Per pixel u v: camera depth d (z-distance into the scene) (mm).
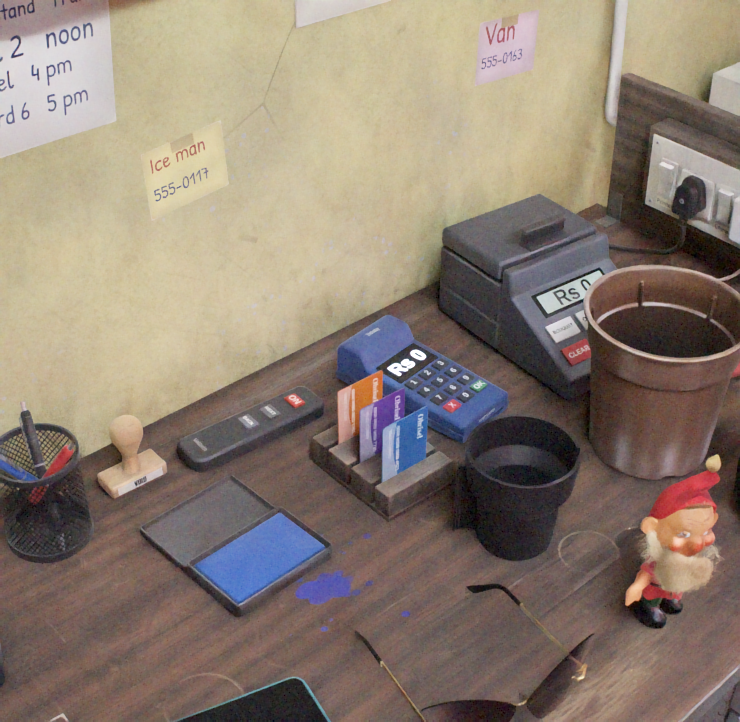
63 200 1055
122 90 1045
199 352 1255
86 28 988
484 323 1341
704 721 1210
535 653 999
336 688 969
